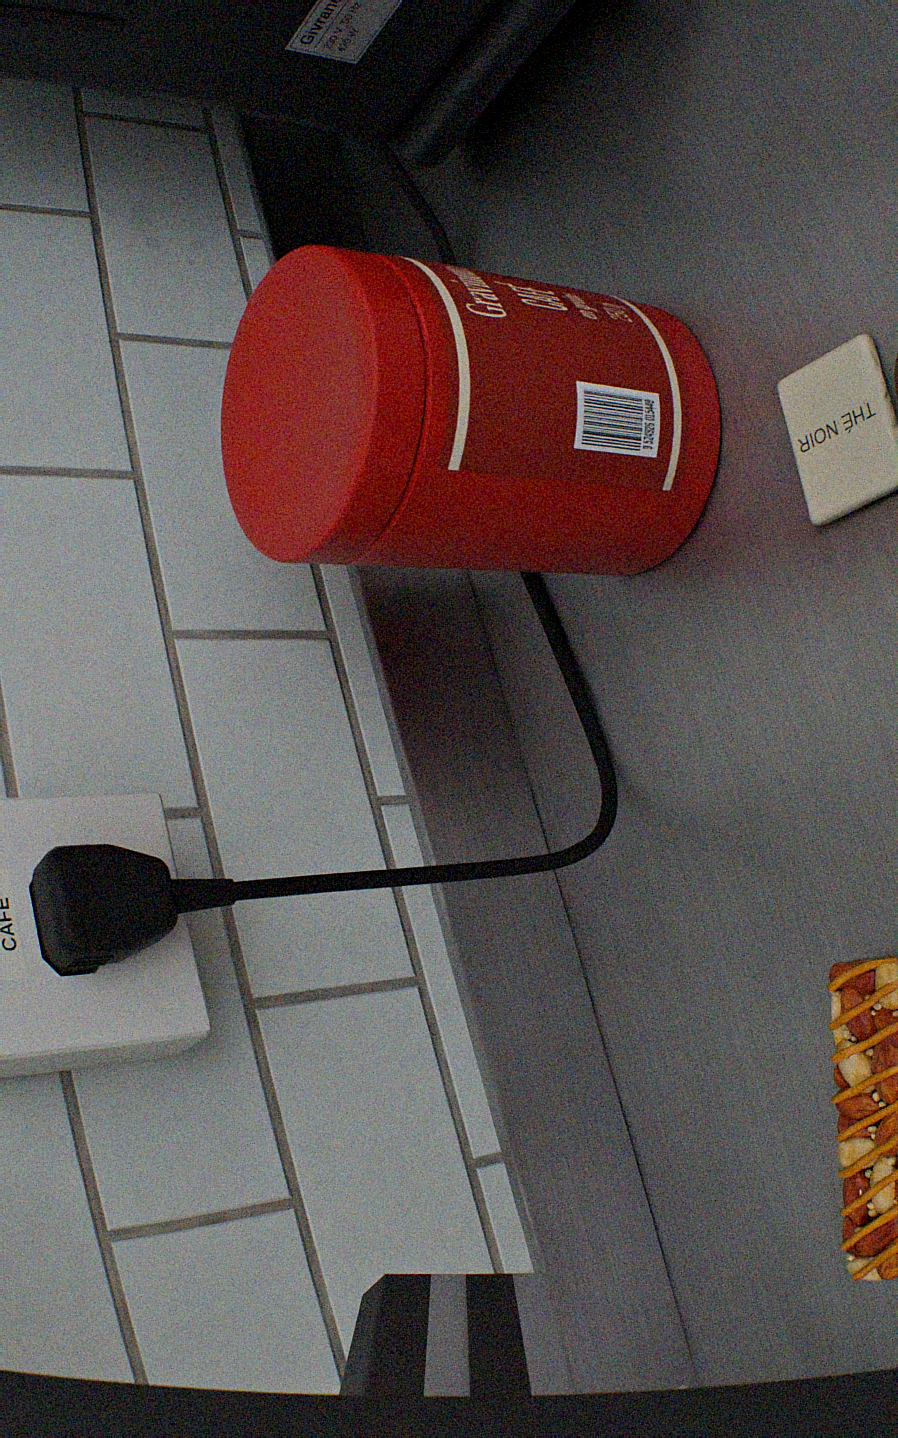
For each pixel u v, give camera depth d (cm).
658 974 56.5
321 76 58.1
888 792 46.9
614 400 49.7
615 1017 58.7
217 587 59.5
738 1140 52.8
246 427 51.6
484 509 48.6
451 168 66.6
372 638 61.9
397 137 64.1
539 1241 53.5
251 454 51.3
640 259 56.0
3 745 51.6
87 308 62.1
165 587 58.2
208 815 54.9
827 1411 5.7
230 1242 48.0
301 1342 47.6
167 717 55.7
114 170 66.6
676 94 53.6
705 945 54.3
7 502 55.9
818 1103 49.5
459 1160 54.1
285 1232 49.2
